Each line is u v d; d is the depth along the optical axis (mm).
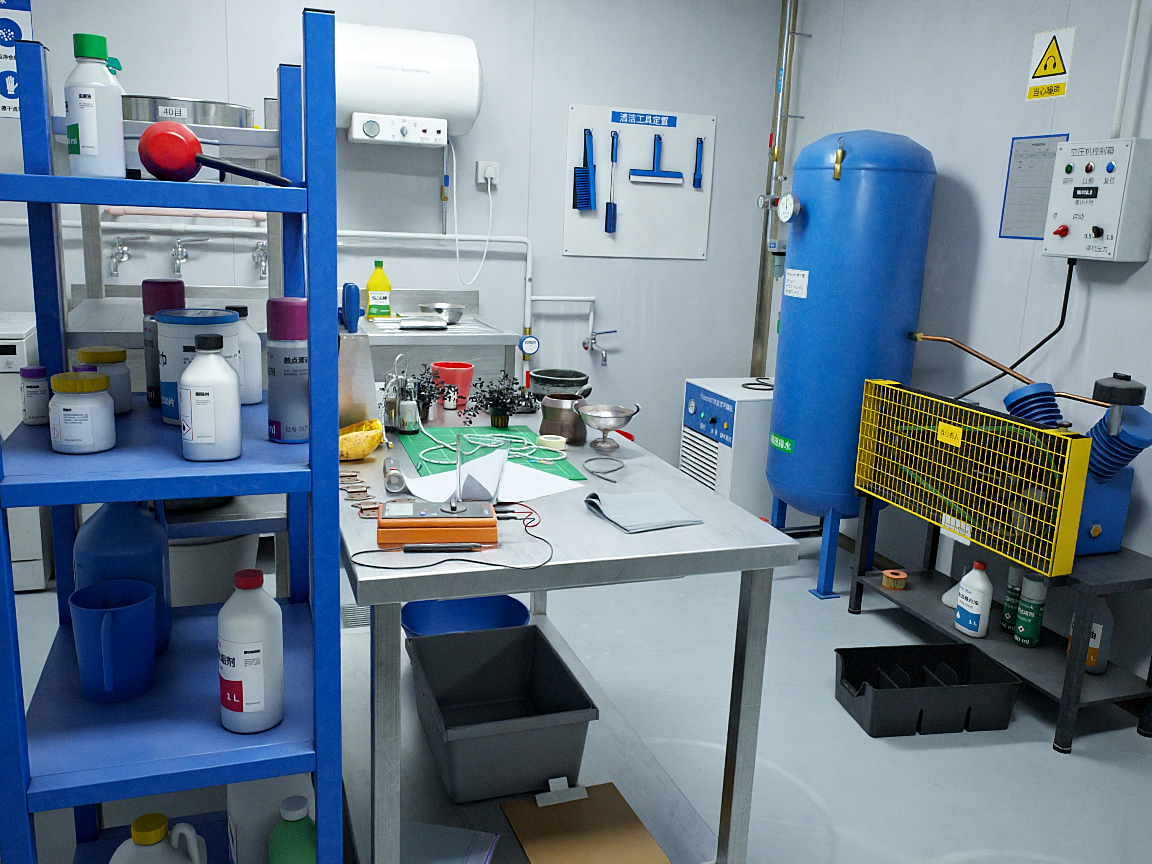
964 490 2655
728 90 4209
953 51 3304
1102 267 2772
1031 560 2443
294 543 1785
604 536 1496
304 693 1482
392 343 3300
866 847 2055
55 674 1504
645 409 4416
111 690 1373
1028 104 3006
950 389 3371
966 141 3261
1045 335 2973
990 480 2626
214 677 1518
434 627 2501
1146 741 2540
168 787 1268
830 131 3984
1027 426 2433
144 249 3575
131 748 1315
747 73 4222
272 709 1372
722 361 4495
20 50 1474
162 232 3583
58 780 1237
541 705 2110
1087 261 2819
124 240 3490
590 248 4146
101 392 1266
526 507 1623
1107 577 2407
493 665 2167
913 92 3501
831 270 3185
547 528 1521
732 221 4354
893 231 3127
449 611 2533
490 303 4062
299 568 1798
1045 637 2831
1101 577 2405
